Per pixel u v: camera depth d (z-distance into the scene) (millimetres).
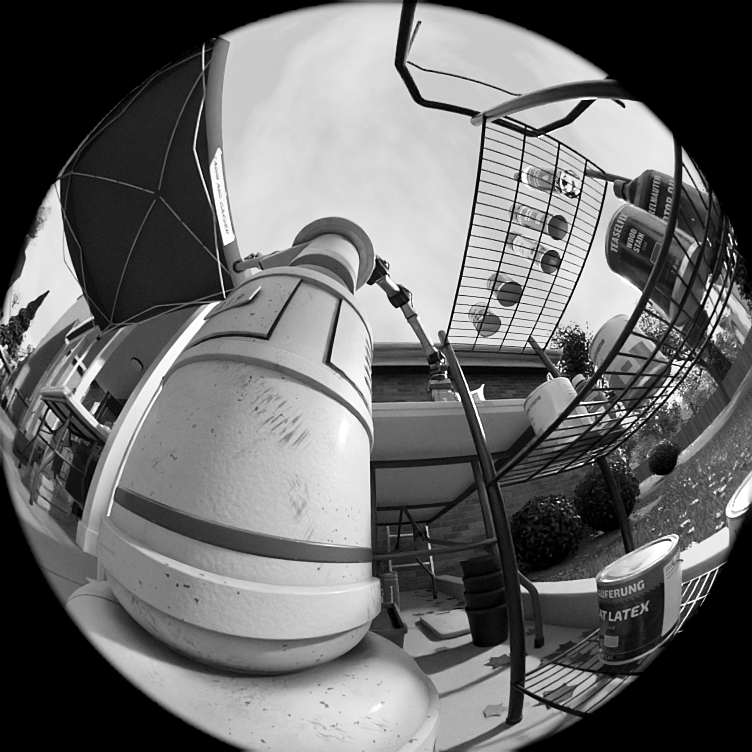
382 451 692
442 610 919
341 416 110
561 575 848
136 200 805
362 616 57
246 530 53
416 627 696
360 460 113
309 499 73
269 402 84
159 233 1144
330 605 51
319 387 105
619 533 1061
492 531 527
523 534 1537
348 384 128
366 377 153
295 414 89
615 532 1191
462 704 120
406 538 2141
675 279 69
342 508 84
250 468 66
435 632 574
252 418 76
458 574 1838
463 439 664
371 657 54
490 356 3719
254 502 60
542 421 320
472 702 118
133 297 1340
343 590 59
